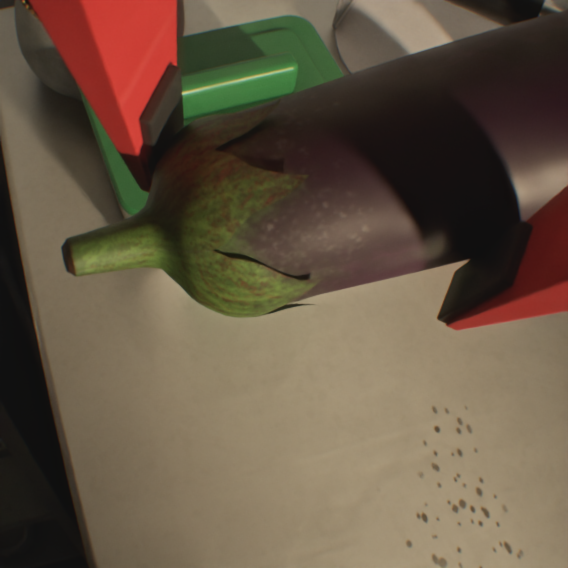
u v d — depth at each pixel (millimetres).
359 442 417
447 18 584
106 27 80
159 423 413
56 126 503
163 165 117
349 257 116
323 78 446
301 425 419
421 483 409
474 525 400
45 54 464
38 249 457
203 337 439
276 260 113
